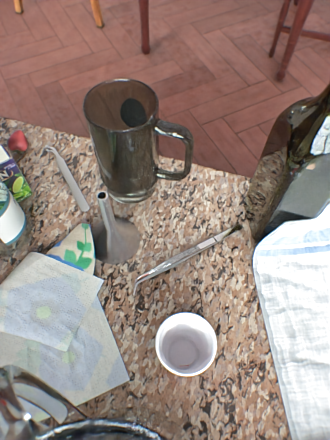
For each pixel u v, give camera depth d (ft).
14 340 1.145
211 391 1.093
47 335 1.116
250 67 6.336
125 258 1.291
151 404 1.074
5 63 6.319
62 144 1.571
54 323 1.139
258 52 6.545
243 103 5.887
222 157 5.320
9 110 5.752
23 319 1.126
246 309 1.218
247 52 6.542
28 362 1.103
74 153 1.546
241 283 1.264
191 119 5.696
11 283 1.181
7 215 1.147
